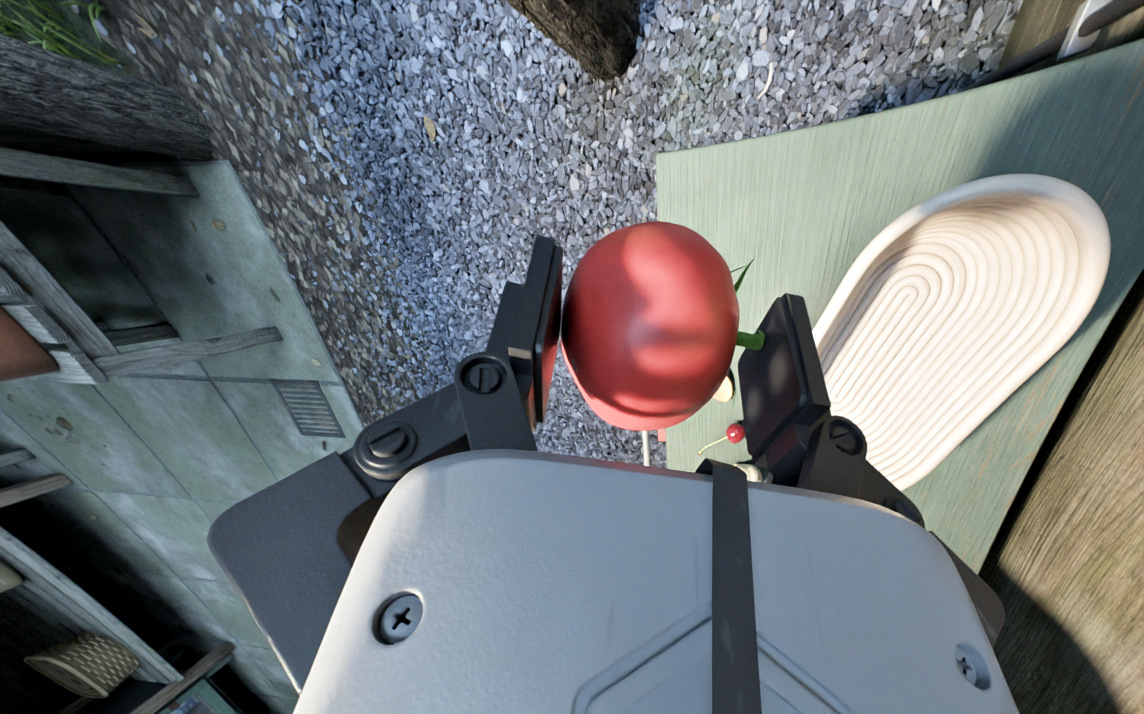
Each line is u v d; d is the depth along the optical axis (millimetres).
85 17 1133
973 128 329
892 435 411
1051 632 506
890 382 418
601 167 947
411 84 987
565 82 912
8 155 1030
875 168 351
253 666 3066
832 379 431
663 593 52
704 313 100
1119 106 312
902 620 59
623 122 898
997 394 330
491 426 75
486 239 1106
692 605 52
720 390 471
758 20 778
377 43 964
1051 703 512
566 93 913
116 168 1148
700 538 57
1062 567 490
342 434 1635
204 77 1114
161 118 1107
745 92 823
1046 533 509
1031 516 529
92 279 1560
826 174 361
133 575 2718
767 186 375
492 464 56
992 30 721
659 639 50
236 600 2611
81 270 1551
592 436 1324
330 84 1031
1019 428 418
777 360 109
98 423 1998
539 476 57
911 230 323
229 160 1201
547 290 93
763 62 799
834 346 416
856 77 775
